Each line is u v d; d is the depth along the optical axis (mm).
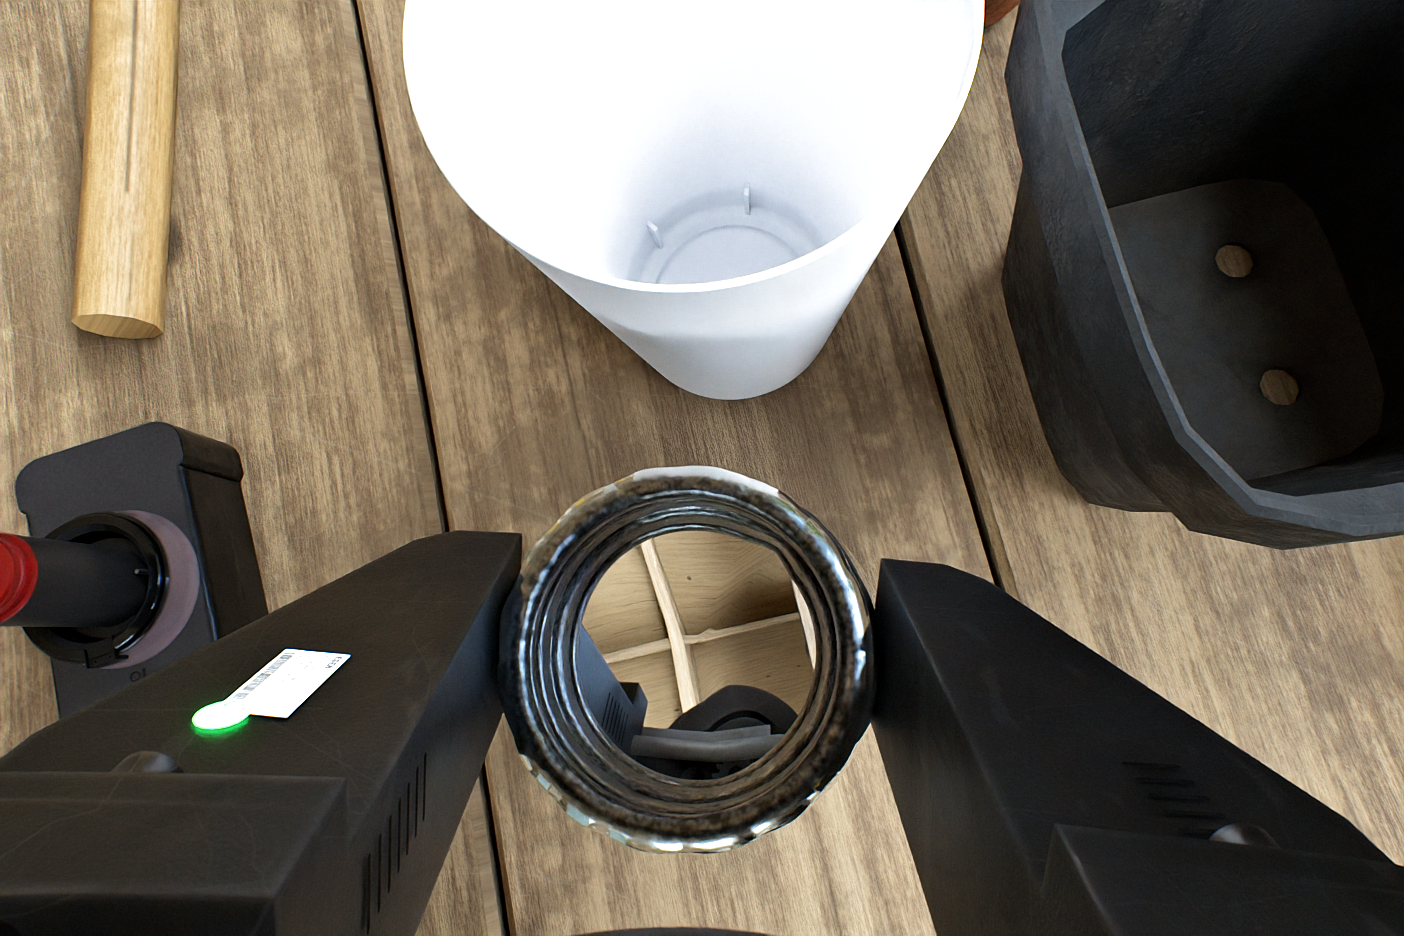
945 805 106
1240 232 216
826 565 127
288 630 112
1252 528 125
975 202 225
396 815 90
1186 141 199
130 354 237
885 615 141
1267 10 167
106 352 238
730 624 141
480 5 143
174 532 201
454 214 237
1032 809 89
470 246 235
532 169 166
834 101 178
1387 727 196
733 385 196
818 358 222
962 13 126
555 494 221
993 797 91
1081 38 157
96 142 229
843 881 199
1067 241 137
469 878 206
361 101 247
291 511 226
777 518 129
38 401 237
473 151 141
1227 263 217
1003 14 229
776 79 184
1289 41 176
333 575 222
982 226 224
